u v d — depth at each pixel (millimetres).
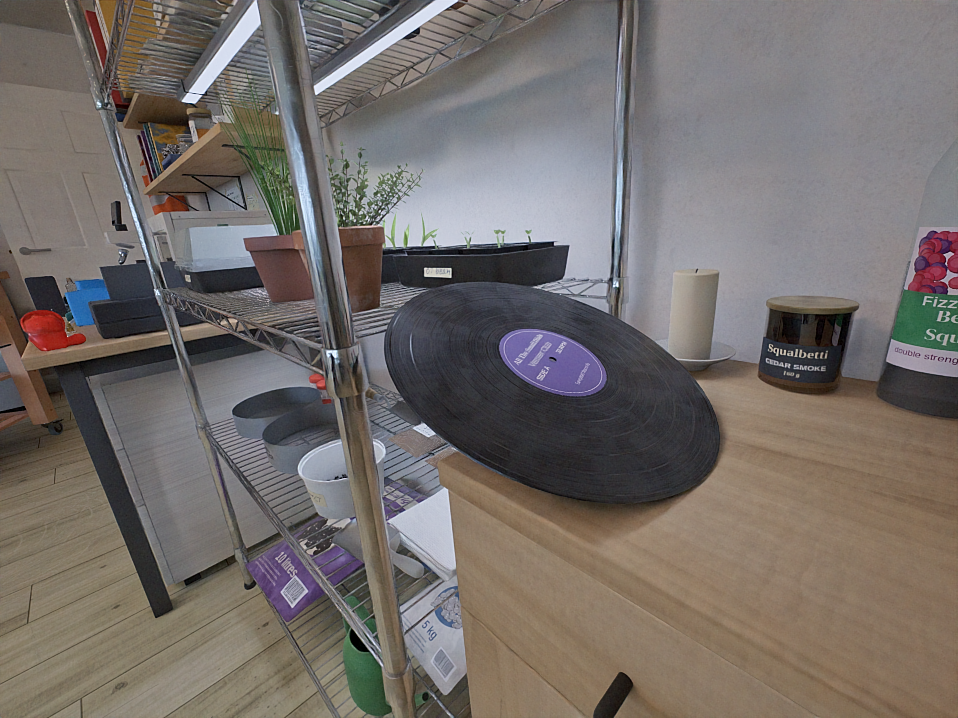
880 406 382
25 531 1521
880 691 160
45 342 894
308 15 643
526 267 550
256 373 1239
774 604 198
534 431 291
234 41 606
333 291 297
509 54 672
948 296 330
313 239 285
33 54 2756
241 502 1275
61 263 2868
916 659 171
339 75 756
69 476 1880
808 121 438
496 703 385
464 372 328
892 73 389
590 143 613
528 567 295
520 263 539
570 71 607
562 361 375
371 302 478
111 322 971
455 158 817
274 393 1108
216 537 1243
